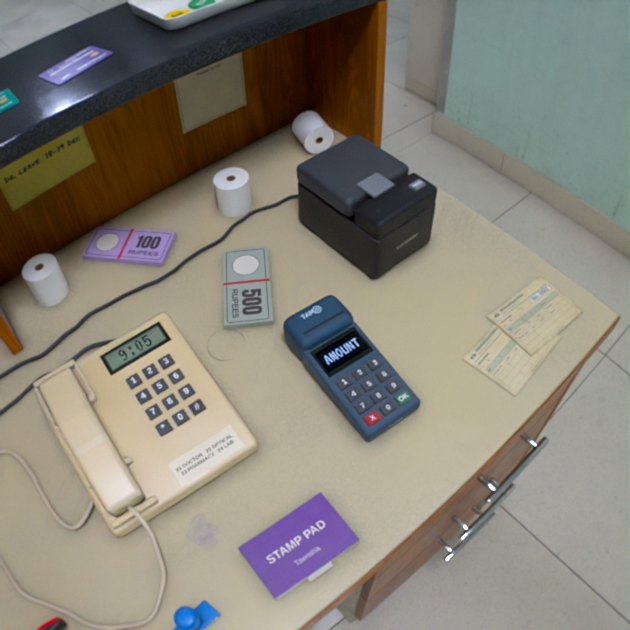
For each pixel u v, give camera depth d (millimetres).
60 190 835
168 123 899
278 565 573
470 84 2020
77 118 595
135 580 577
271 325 787
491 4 1727
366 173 800
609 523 1296
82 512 627
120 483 582
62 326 800
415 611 1209
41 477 654
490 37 1817
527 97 1847
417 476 645
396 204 764
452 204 924
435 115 2248
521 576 1239
